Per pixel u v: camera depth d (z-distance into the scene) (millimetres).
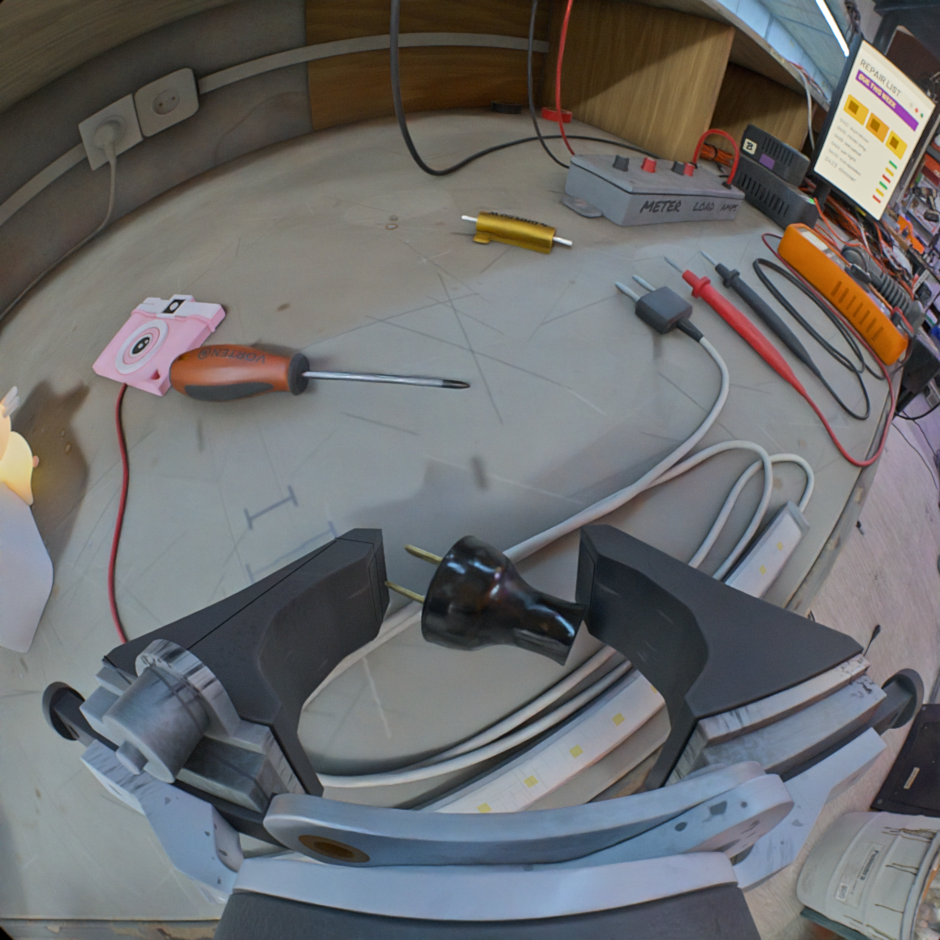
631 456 163
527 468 158
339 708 110
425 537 142
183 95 226
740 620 62
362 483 150
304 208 265
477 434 164
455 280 214
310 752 101
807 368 211
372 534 114
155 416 160
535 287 215
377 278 213
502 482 154
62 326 204
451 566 101
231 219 264
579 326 201
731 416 180
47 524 123
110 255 261
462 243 235
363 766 101
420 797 97
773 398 190
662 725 111
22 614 84
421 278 214
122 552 125
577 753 98
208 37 181
